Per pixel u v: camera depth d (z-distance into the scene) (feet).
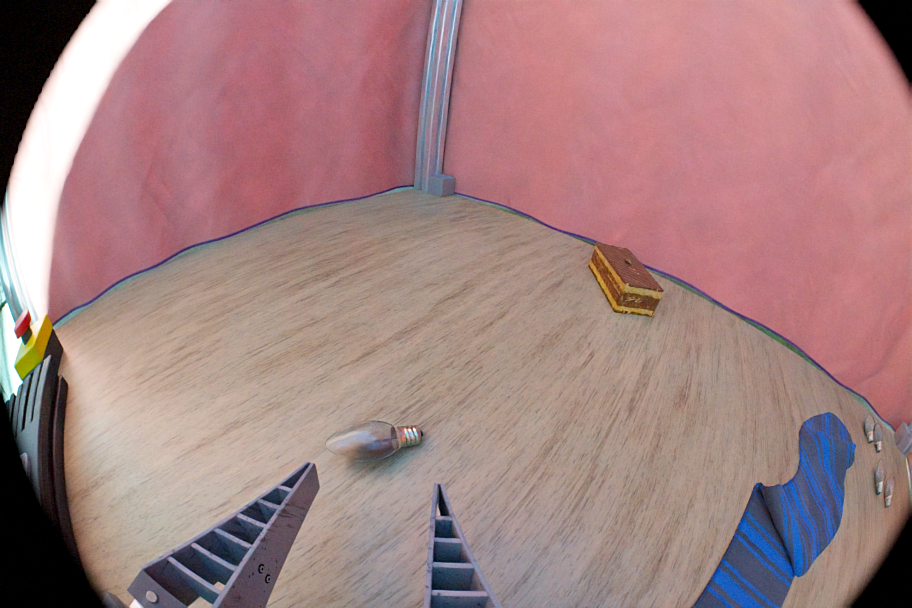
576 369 0.709
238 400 0.482
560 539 0.369
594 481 0.462
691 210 1.090
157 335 0.541
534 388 0.646
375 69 1.266
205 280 0.799
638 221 1.261
